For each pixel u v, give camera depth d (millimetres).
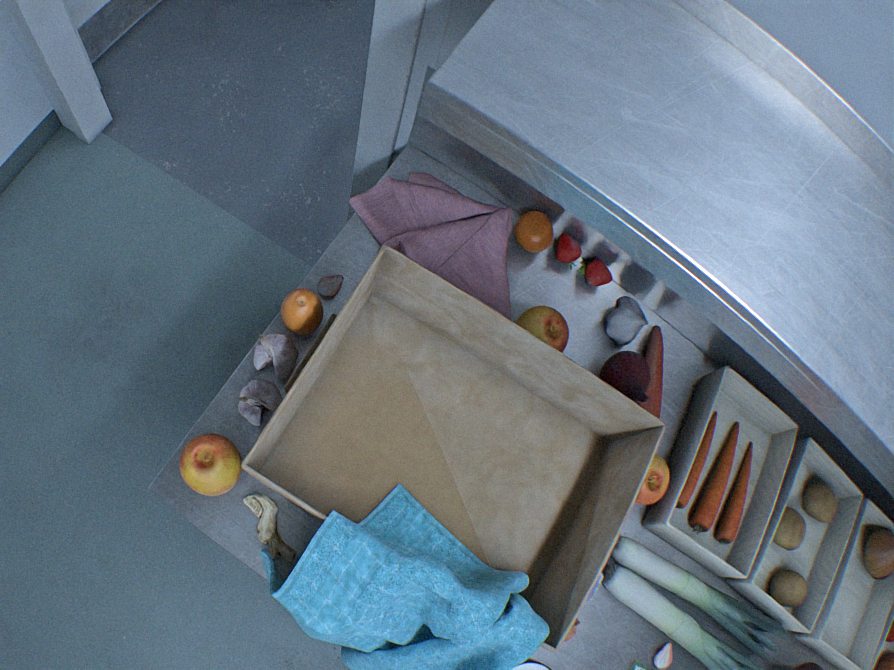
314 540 594
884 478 324
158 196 1865
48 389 1694
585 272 814
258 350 775
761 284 340
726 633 674
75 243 1825
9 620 1500
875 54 297
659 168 365
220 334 1735
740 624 649
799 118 385
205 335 1735
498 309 803
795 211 358
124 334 1739
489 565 718
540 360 687
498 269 822
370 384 788
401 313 814
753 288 339
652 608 659
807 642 634
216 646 1490
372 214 853
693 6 407
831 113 372
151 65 2024
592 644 686
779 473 683
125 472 1627
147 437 1654
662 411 775
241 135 1925
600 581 711
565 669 678
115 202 1863
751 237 351
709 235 351
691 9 411
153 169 1894
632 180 362
